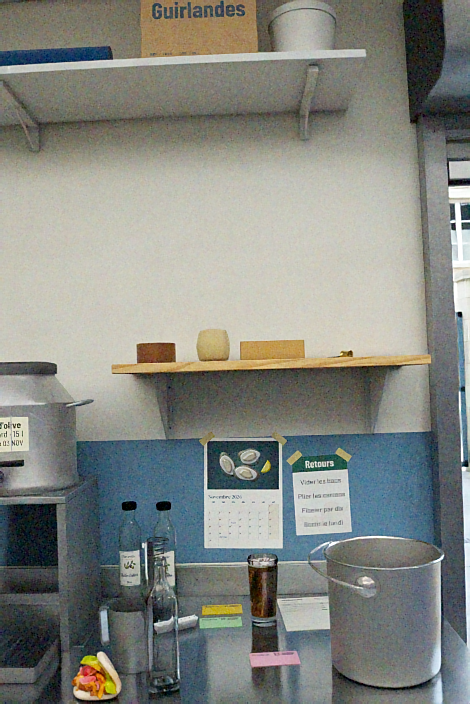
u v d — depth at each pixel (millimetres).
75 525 1422
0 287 1733
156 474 1698
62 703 1112
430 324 1656
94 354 1717
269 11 1747
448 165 1648
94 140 1745
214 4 1482
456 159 1671
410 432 1684
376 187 1716
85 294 1726
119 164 1739
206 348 1508
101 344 1718
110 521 1696
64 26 1762
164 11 1482
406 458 1681
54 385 1482
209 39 1478
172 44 1478
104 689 1119
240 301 1713
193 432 1700
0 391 1408
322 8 1508
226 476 1692
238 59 1437
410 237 1707
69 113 1688
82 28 1761
